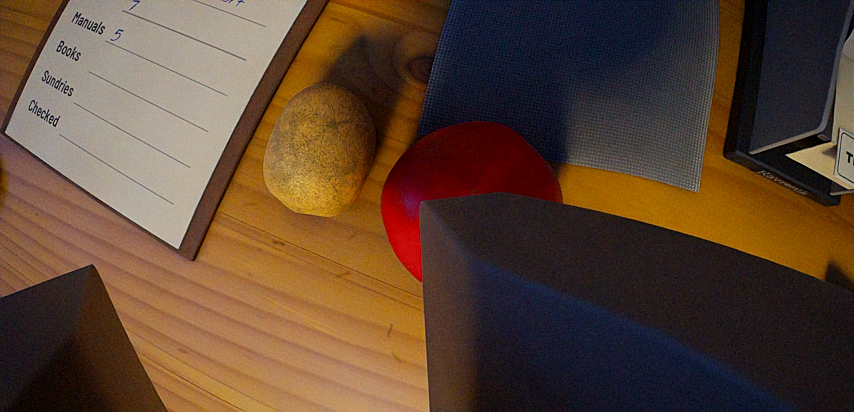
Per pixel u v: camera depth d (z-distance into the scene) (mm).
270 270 193
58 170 192
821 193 180
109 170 192
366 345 190
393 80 197
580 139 194
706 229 192
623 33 196
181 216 190
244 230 194
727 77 196
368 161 167
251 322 191
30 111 194
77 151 192
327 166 150
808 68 146
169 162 191
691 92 194
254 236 193
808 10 150
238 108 192
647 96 194
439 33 198
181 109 193
